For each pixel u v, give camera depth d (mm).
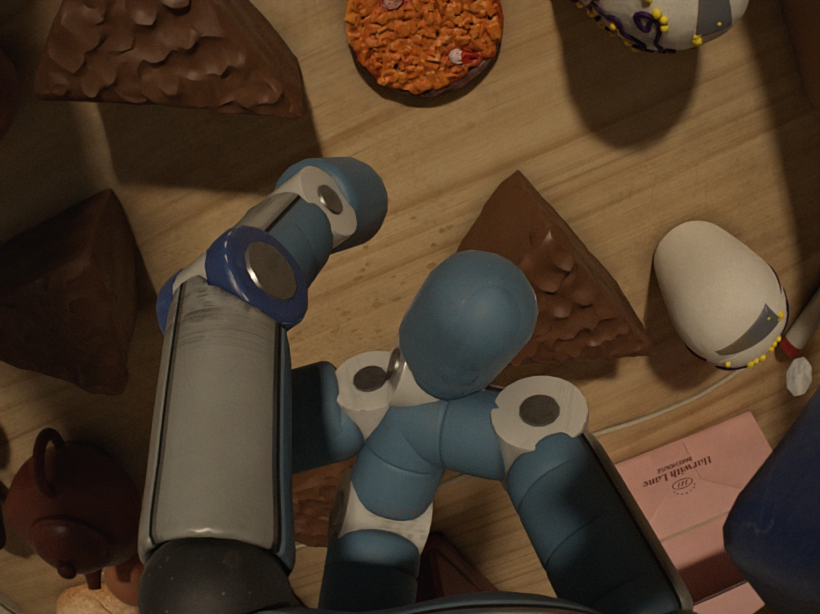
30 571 547
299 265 122
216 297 104
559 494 115
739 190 399
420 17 309
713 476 503
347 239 151
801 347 471
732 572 582
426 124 351
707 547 611
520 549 602
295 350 428
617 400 497
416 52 318
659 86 352
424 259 400
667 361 480
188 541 81
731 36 337
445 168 367
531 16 322
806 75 344
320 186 141
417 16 307
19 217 346
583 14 324
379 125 348
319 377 144
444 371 127
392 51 317
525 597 73
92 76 244
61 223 334
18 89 277
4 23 281
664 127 368
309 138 347
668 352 475
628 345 368
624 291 435
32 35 288
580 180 382
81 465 413
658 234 412
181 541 81
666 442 538
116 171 341
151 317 399
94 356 327
